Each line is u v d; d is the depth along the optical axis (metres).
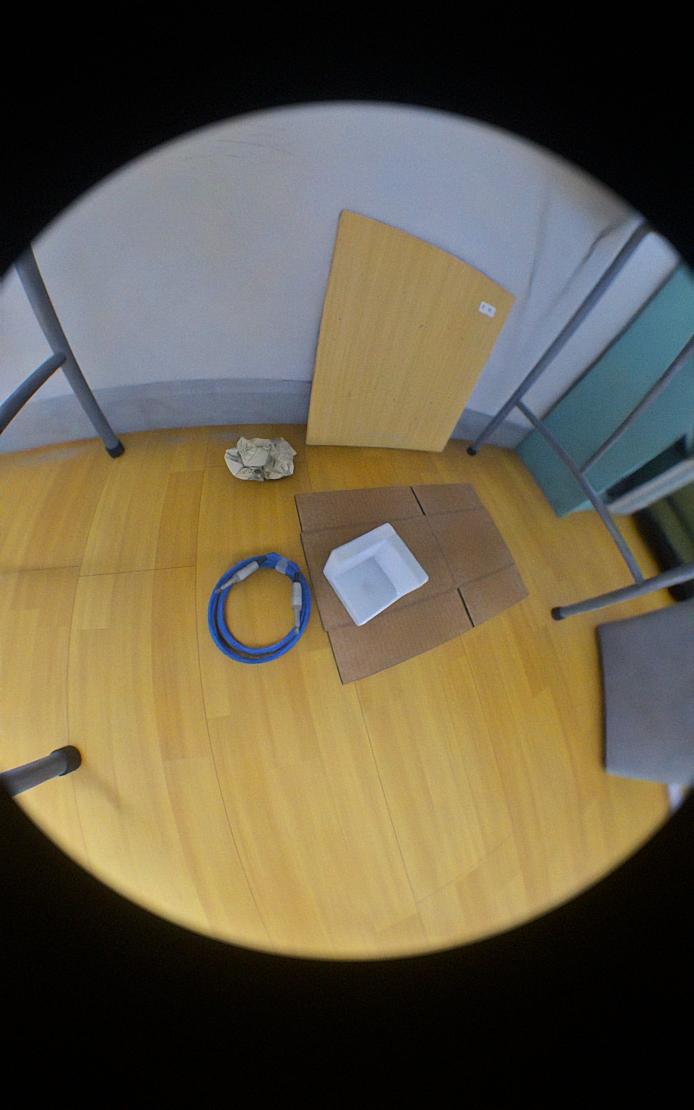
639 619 0.336
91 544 0.254
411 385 0.411
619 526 0.849
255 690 0.242
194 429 0.409
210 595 0.281
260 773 0.194
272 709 0.236
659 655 0.264
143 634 0.230
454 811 0.205
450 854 0.169
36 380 0.134
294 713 0.240
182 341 0.277
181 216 0.135
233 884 0.111
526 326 0.356
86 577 0.232
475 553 0.431
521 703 0.308
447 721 0.274
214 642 0.255
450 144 0.100
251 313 0.278
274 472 0.364
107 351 0.235
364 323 0.302
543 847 0.173
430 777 0.228
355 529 0.383
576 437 0.535
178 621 0.253
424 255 0.230
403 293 0.274
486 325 0.333
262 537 0.342
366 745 0.238
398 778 0.222
